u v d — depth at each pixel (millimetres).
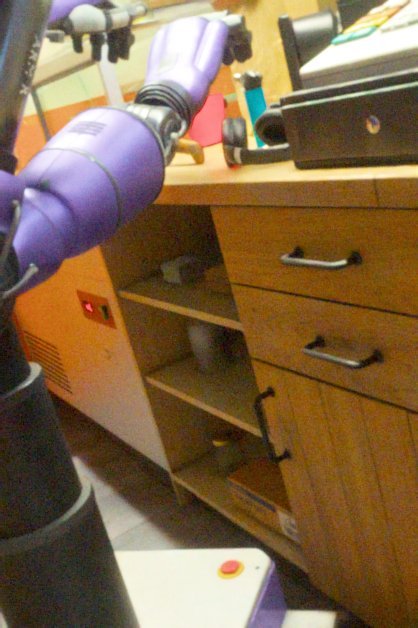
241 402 1678
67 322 2422
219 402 1709
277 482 1725
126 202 901
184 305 1635
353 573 1349
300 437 1328
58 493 979
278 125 1351
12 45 654
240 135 1274
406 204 872
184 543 1941
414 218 887
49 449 970
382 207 933
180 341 2039
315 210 1045
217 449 2143
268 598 1277
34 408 953
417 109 865
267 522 1716
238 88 1925
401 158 933
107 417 2439
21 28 657
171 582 1334
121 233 1915
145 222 1943
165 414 2045
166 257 1986
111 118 931
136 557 1435
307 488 1378
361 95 933
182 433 2079
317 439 1279
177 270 1802
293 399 1298
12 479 943
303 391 1259
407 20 958
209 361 1972
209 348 2067
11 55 655
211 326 2081
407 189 862
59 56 2040
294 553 1605
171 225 1981
